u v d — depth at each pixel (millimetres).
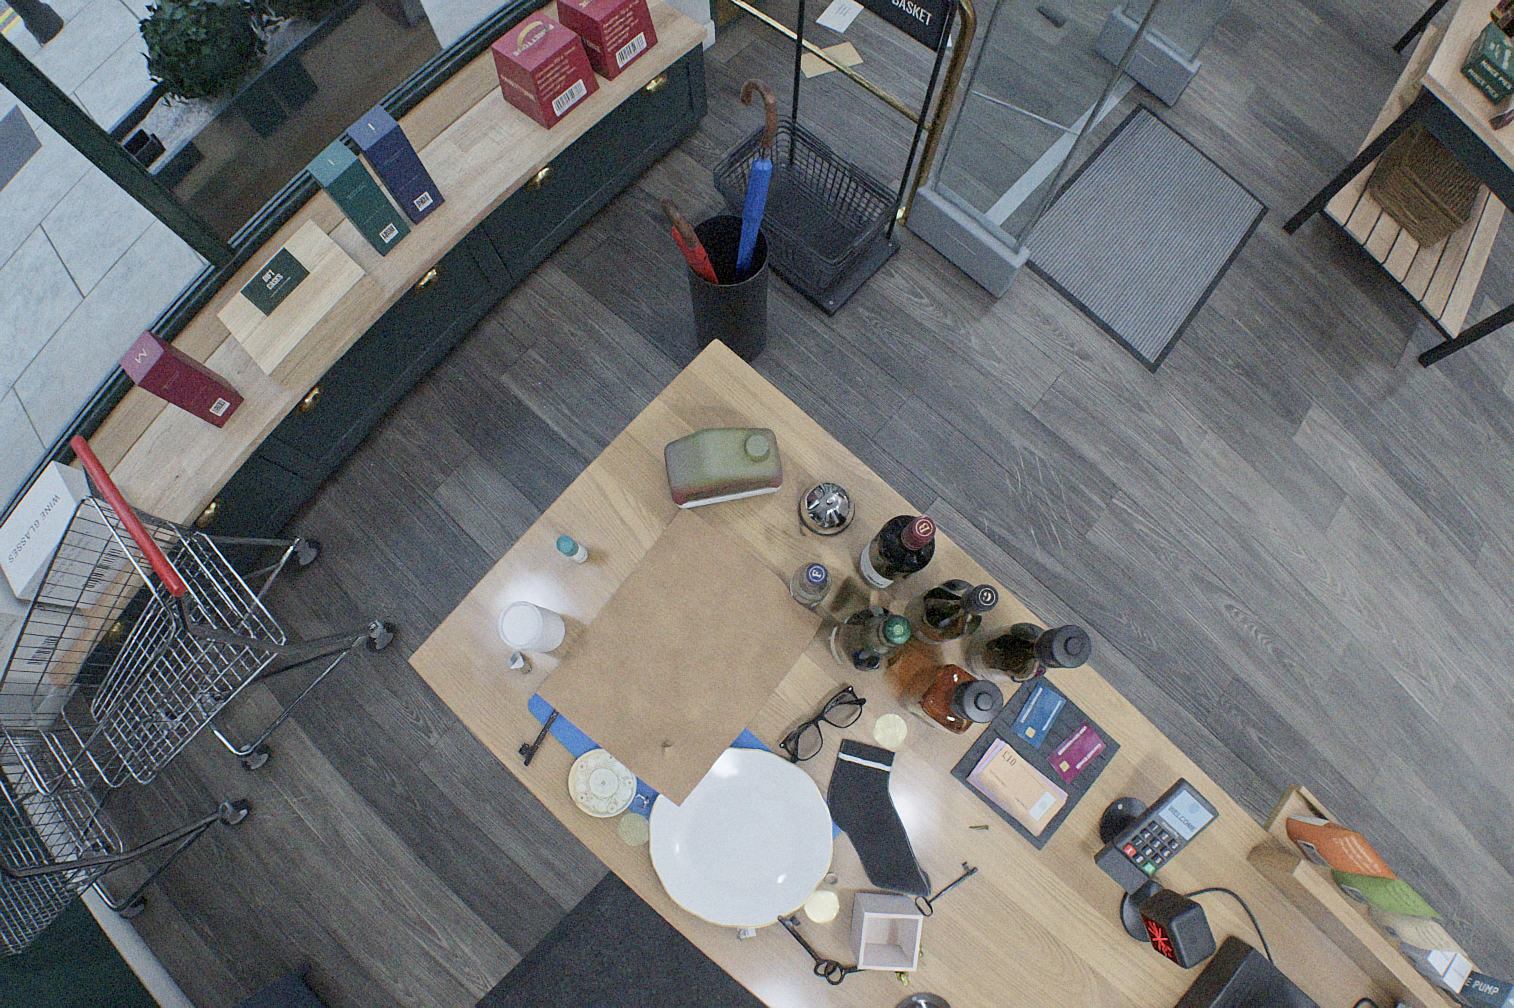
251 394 1658
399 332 1879
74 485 1394
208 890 1836
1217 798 1070
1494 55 1420
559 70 1693
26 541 1331
